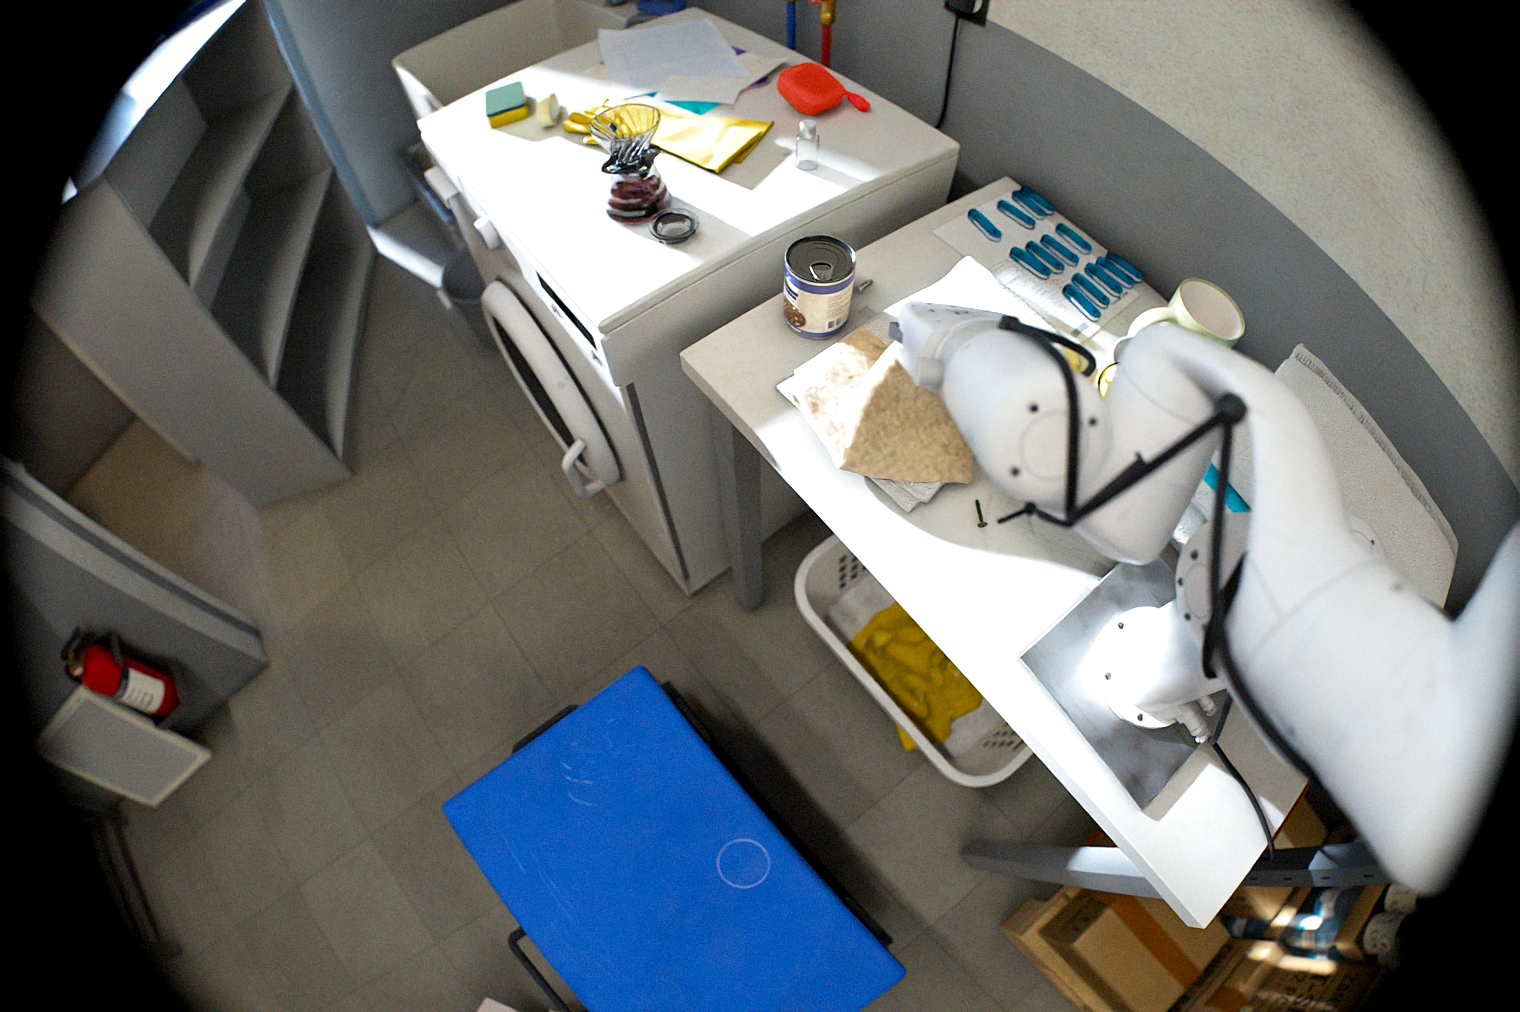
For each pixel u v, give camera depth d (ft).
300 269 4.904
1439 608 0.754
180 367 3.647
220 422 4.322
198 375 3.802
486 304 3.609
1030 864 3.071
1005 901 4.202
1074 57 2.275
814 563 4.409
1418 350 1.690
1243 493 1.731
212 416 4.224
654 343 2.633
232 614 4.592
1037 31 2.318
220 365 3.832
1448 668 0.462
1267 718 0.742
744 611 5.161
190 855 3.979
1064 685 1.974
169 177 3.847
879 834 4.454
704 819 2.996
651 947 2.715
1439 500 1.871
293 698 4.731
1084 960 3.146
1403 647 0.528
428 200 6.329
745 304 2.832
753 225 2.562
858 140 2.839
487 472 5.653
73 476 5.524
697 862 2.906
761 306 2.627
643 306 2.420
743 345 2.542
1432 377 1.679
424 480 5.621
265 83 4.329
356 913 3.999
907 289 2.678
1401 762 0.470
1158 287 2.756
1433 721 0.449
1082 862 2.557
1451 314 1.469
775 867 2.900
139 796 3.906
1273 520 0.752
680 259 2.478
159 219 3.680
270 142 4.954
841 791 4.592
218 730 4.537
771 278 2.804
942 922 4.155
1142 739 1.889
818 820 4.502
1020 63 2.525
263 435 4.676
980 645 2.063
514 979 3.899
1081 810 4.473
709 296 2.630
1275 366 2.411
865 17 3.015
